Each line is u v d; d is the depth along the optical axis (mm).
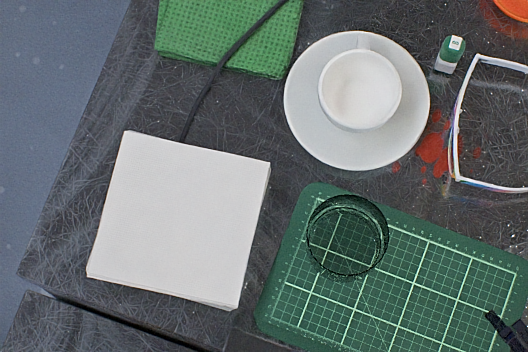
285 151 1244
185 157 1194
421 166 1241
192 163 1192
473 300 1205
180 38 1259
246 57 1256
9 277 2136
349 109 1242
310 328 1197
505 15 1283
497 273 1212
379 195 1234
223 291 1159
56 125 2206
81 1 2266
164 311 1203
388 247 1217
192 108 1249
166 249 1171
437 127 1252
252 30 1258
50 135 2201
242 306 1204
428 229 1222
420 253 1216
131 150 1194
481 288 1208
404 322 1199
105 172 1237
